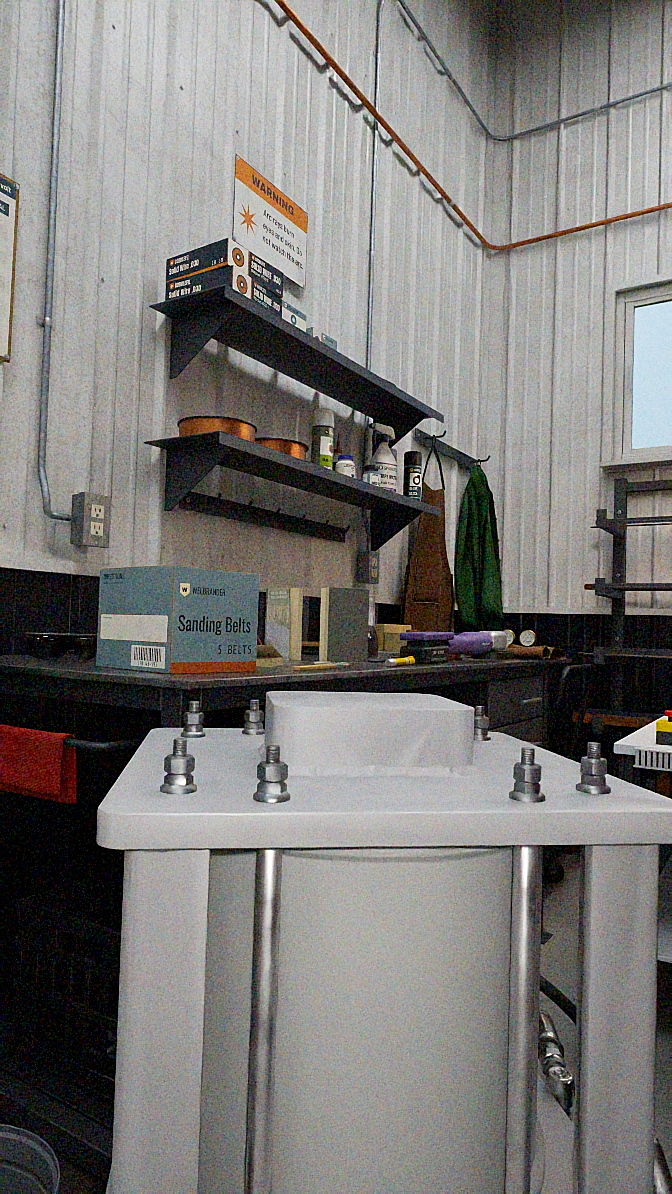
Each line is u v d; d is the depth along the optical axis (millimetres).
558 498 3588
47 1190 999
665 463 3288
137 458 1894
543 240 3679
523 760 595
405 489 2750
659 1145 853
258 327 2000
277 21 2356
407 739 678
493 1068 610
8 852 1601
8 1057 1343
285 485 2413
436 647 1766
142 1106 527
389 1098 574
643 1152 579
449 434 3458
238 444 1804
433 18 3277
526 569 3656
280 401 2387
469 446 3653
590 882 581
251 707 905
